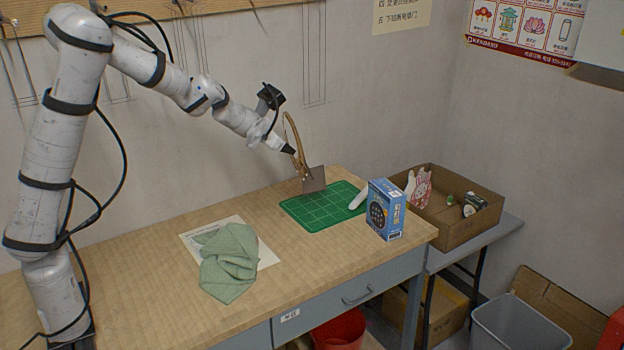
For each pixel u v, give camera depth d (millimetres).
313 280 1294
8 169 1228
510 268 2123
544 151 1811
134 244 1443
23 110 1189
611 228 1676
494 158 2021
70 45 763
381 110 1914
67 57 771
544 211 1888
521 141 1884
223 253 1347
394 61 1837
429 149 2206
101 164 1361
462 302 2122
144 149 1415
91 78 815
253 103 1560
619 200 1623
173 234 1486
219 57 1423
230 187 1655
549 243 1912
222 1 1339
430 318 2047
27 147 841
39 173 851
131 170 1421
